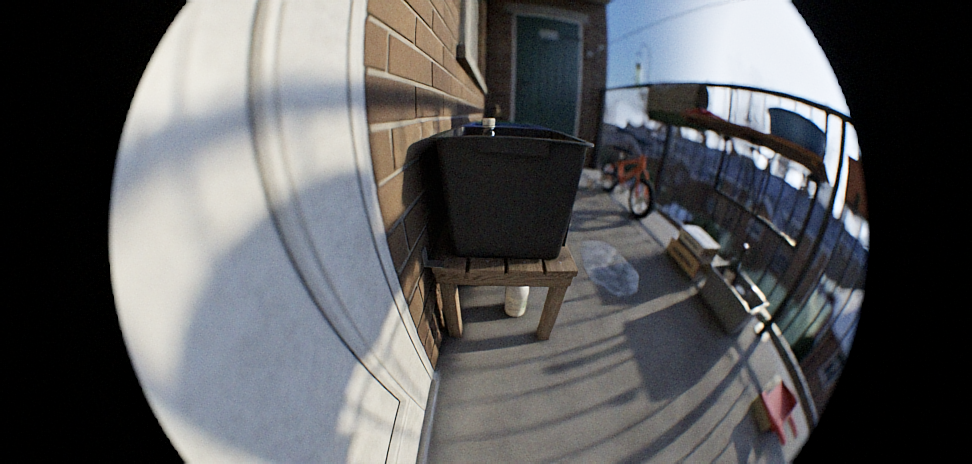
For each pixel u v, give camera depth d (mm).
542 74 2099
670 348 512
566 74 2069
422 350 438
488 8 1655
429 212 492
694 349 476
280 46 64
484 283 493
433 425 382
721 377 337
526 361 554
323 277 164
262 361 80
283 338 112
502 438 361
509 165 369
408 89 300
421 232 452
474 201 411
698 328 546
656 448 249
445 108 561
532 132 608
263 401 65
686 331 551
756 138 329
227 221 70
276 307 112
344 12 106
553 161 360
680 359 463
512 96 2269
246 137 75
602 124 2298
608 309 705
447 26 444
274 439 55
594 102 2214
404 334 346
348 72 155
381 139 247
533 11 1645
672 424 290
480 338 625
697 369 407
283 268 125
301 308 142
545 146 336
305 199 135
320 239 157
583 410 406
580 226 1254
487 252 479
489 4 1622
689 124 805
